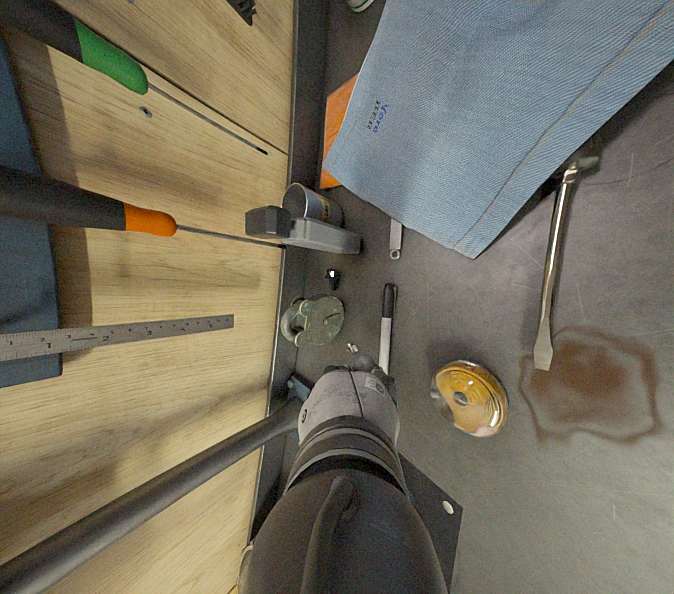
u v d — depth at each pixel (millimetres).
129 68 188
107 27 223
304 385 402
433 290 249
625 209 166
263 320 384
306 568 51
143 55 237
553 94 167
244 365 377
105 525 240
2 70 186
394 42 244
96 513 244
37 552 223
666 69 160
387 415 141
